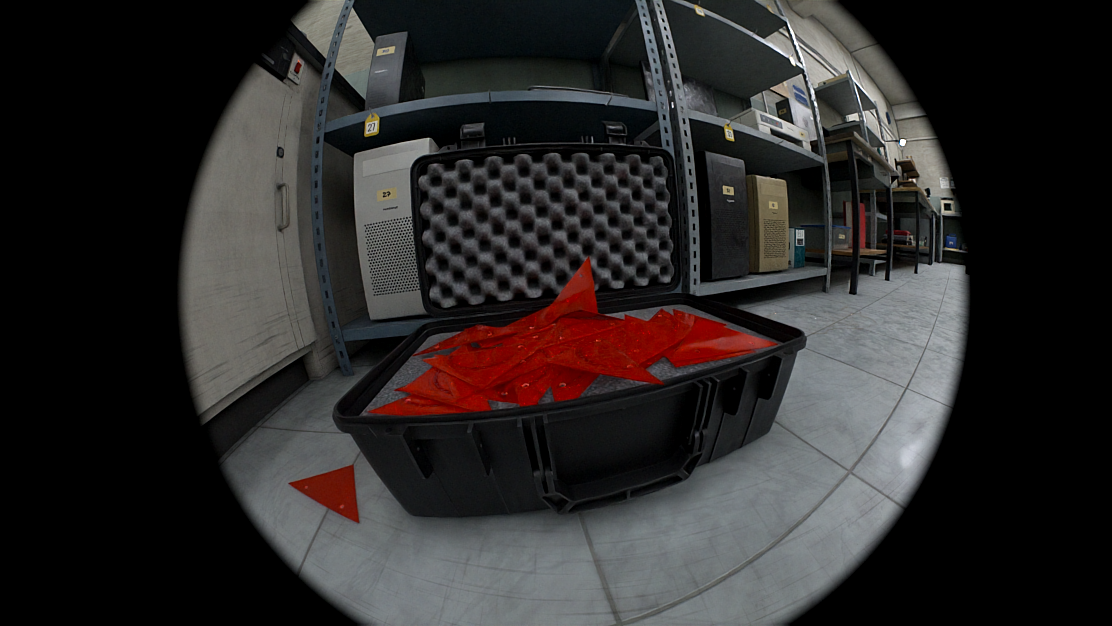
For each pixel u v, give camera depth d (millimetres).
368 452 160
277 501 139
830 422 249
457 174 408
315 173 405
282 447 230
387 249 510
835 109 1360
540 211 458
